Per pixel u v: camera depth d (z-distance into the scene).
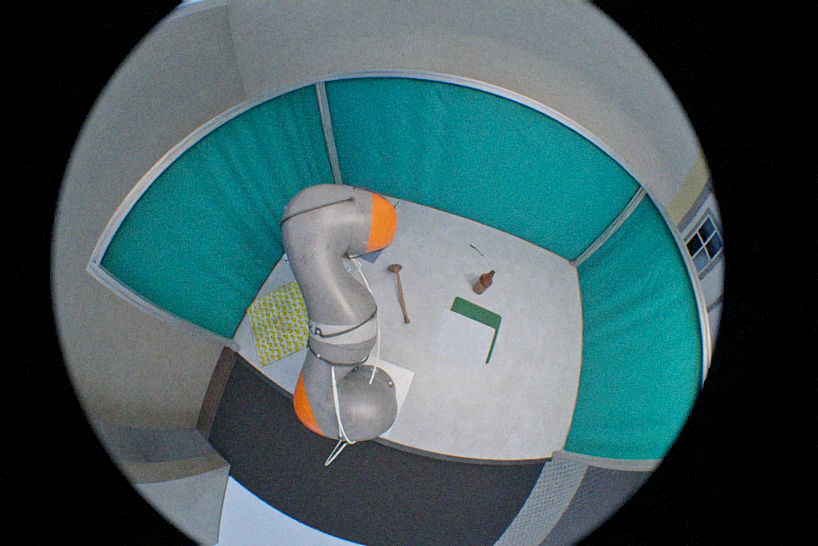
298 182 0.958
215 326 0.669
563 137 0.498
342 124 0.921
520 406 0.604
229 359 1.370
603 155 0.411
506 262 1.007
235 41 0.363
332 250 0.299
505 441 0.522
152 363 0.588
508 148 0.702
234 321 0.790
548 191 0.759
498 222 1.091
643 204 0.341
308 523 0.516
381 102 0.749
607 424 0.249
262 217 0.819
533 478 0.678
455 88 0.572
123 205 0.152
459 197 1.078
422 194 1.169
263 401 1.217
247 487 0.642
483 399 0.649
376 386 0.368
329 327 0.297
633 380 0.237
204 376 1.149
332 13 0.330
